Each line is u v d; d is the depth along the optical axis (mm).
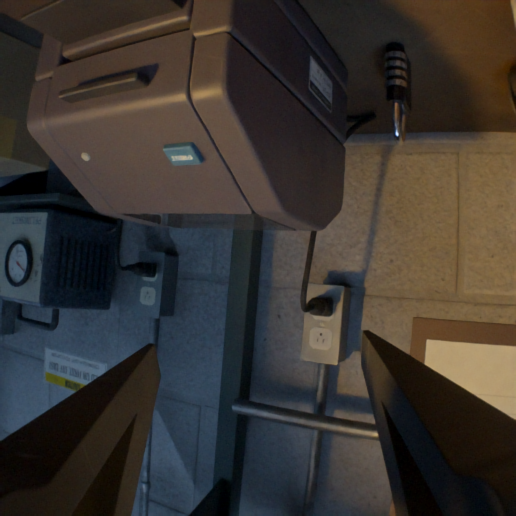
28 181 1039
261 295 794
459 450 70
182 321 864
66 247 802
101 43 347
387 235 704
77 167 407
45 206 830
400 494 92
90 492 98
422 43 429
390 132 697
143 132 339
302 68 389
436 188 674
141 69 319
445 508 68
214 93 290
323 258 749
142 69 319
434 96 546
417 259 678
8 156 565
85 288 842
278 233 790
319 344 687
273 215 379
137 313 853
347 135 608
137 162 372
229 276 767
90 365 960
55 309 856
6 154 562
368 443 684
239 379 740
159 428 866
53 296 780
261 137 329
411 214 689
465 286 642
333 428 641
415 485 91
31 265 773
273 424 760
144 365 116
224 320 823
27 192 1038
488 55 422
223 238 839
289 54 366
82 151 383
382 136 721
